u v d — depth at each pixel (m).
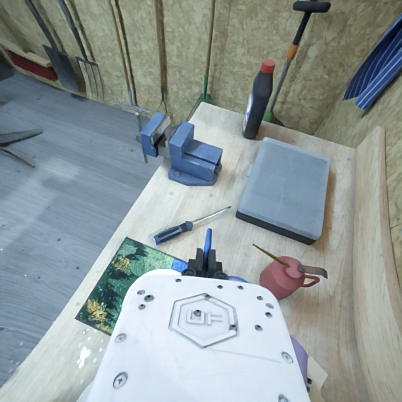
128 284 0.541
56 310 1.301
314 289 0.565
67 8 1.633
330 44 1.288
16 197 1.663
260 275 0.565
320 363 0.488
